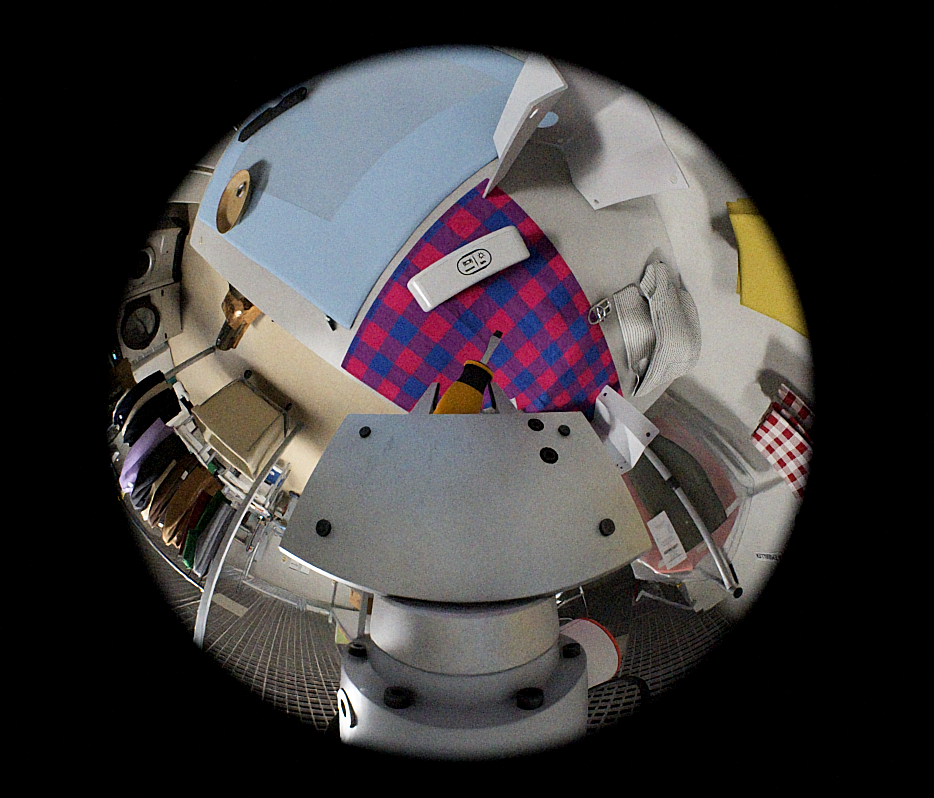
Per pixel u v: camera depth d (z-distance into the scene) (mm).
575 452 63
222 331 457
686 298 165
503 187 133
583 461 59
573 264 201
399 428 77
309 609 1457
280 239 121
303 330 232
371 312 236
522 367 310
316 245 152
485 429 76
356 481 55
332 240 155
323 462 60
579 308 244
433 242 185
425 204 147
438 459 64
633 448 250
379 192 124
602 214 134
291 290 185
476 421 80
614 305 235
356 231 156
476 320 259
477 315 254
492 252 141
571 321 259
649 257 158
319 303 207
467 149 88
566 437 70
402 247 185
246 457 688
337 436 72
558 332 272
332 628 1113
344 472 57
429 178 120
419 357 288
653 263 153
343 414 1430
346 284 199
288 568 1685
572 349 291
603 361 306
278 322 210
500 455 65
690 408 363
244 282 137
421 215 157
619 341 278
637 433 238
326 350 262
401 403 339
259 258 124
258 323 811
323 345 255
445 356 291
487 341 279
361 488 53
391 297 227
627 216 121
